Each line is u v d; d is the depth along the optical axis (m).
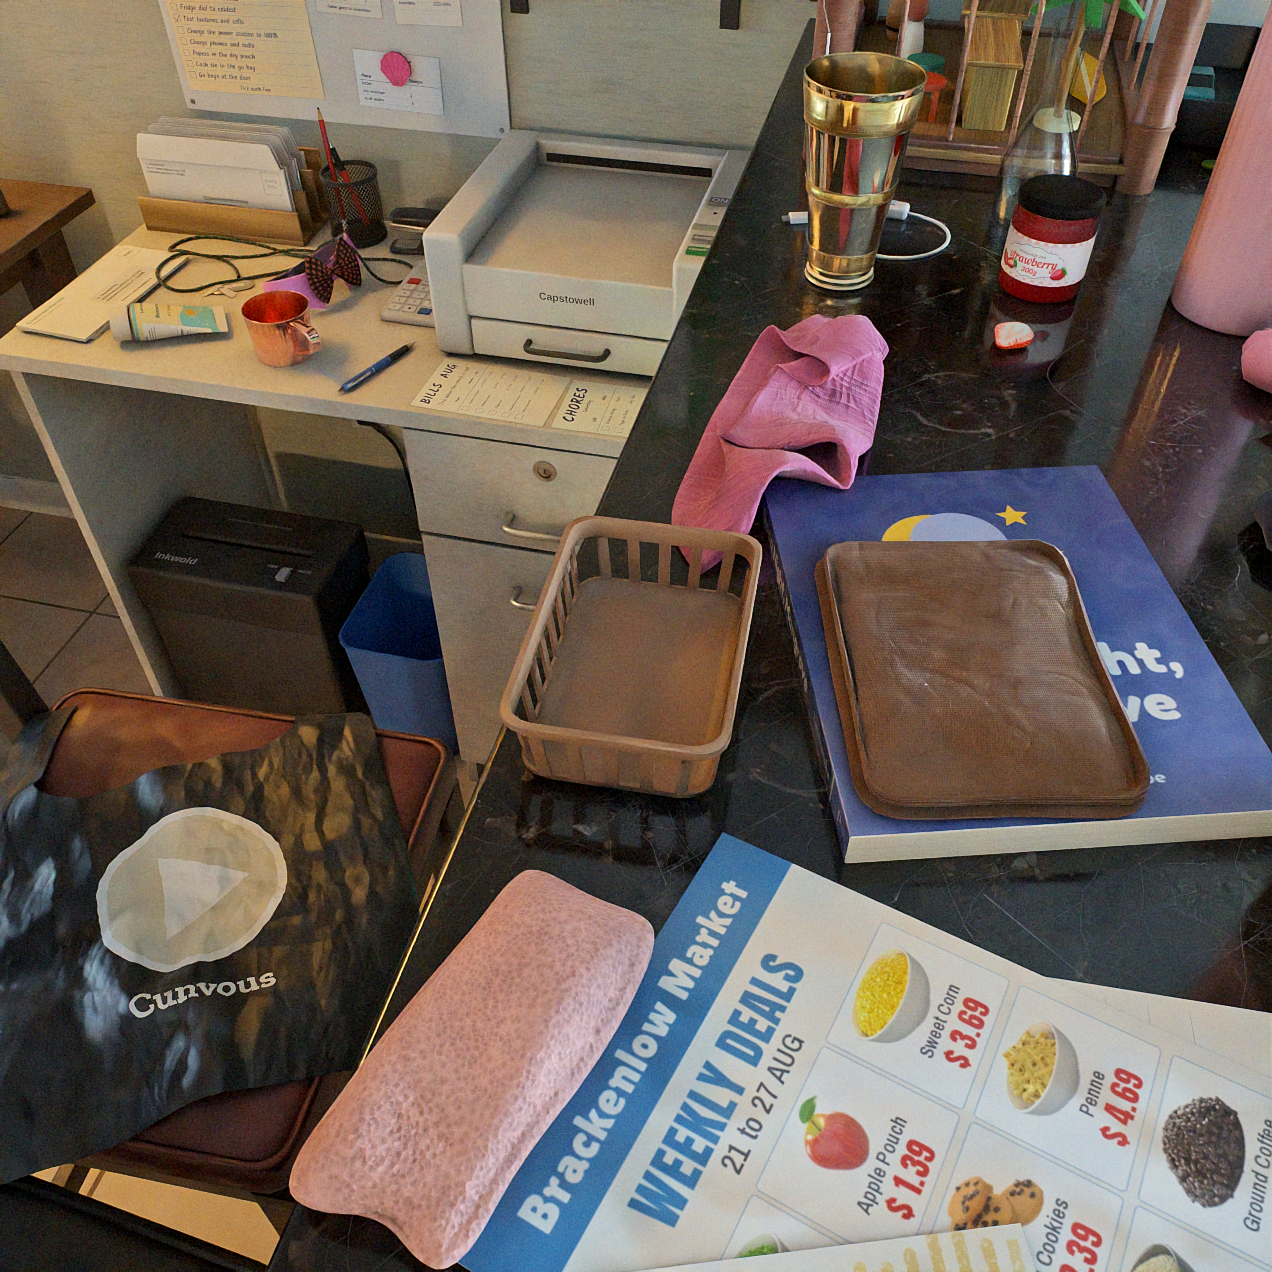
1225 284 0.849
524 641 0.566
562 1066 0.426
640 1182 0.428
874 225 0.883
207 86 1.668
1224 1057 0.462
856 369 0.795
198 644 1.868
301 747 0.968
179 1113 0.766
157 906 0.871
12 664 1.000
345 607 1.840
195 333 1.478
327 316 1.530
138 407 1.759
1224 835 0.538
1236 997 0.484
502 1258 0.409
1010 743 0.534
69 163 1.825
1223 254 0.840
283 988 0.824
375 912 0.876
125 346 1.476
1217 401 0.806
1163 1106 0.447
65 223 1.780
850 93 0.799
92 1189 1.452
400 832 0.928
